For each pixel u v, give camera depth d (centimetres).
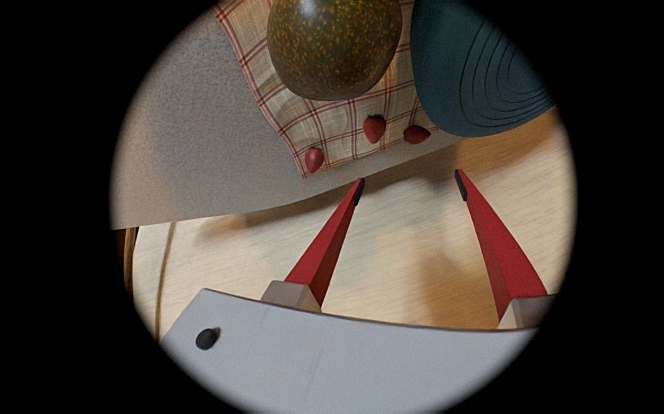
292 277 8.5
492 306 24.3
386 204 36.0
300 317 5.1
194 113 16.8
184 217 28.4
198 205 27.0
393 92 19.7
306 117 19.9
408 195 35.6
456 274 27.6
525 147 32.9
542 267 24.1
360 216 36.4
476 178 33.2
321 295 8.9
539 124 33.9
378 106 20.7
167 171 21.0
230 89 16.0
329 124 21.1
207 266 41.6
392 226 33.8
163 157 19.4
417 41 12.0
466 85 13.3
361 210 37.0
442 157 37.1
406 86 19.4
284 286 7.9
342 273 32.6
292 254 36.9
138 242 54.5
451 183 34.2
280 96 17.5
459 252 28.8
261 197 28.8
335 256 10.5
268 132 20.5
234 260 40.2
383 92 19.4
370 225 35.1
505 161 32.9
